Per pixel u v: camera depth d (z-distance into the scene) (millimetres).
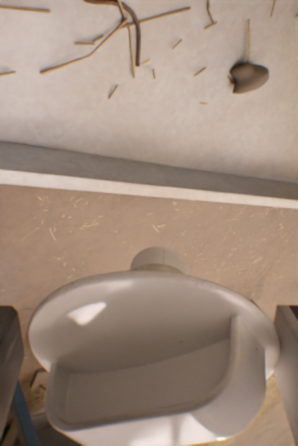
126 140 416
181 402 113
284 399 121
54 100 353
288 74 465
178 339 118
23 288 1686
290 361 116
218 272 2362
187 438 112
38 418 1780
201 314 113
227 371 103
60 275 1743
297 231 2506
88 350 127
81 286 110
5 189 1354
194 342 119
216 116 453
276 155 549
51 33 317
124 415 110
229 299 108
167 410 104
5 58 313
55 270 1709
